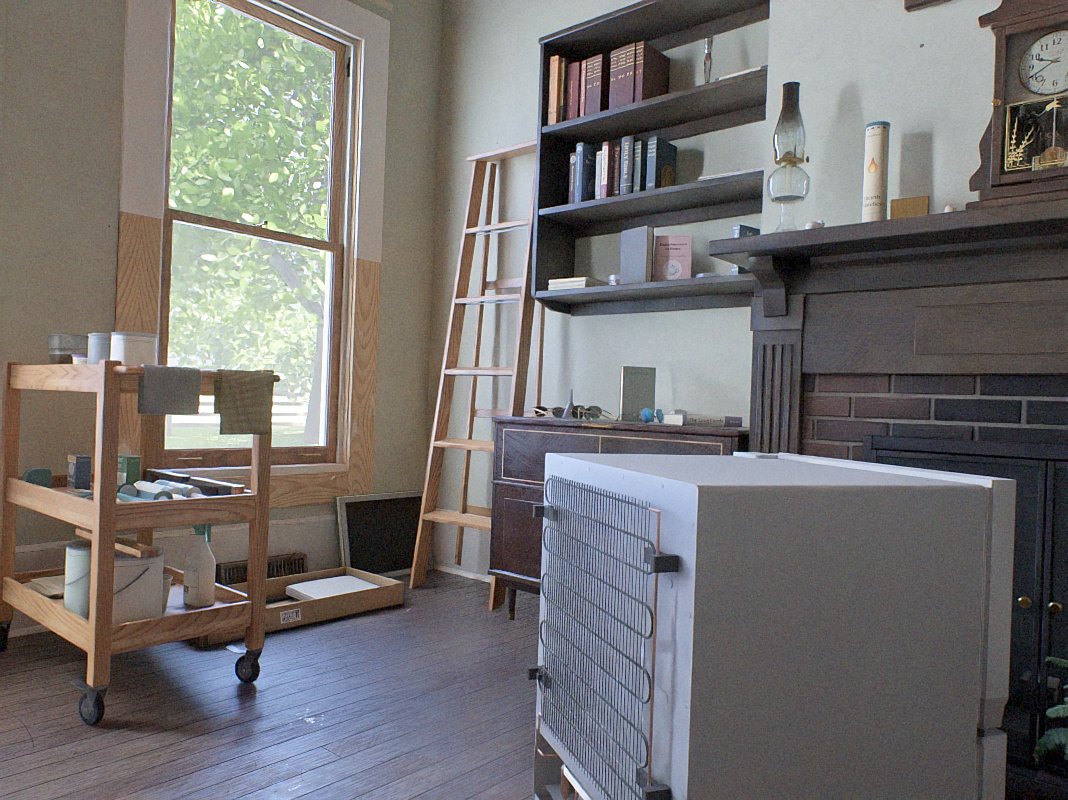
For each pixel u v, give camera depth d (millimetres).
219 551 3090
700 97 2720
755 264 2195
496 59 3659
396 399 3765
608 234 3208
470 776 1716
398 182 3738
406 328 3800
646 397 2930
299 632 2708
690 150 2973
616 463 1361
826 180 2228
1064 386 1836
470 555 3665
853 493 1109
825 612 1096
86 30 2695
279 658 2434
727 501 1042
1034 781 1783
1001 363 1905
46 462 2640
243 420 2049
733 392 2834
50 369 2139
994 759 1202
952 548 1169
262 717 1987
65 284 2668
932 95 2050
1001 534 1201
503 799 1622
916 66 2078
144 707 2022
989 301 1925
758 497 1058
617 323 3174
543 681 1501
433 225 3912
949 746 1172
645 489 1169
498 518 2943
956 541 1172
